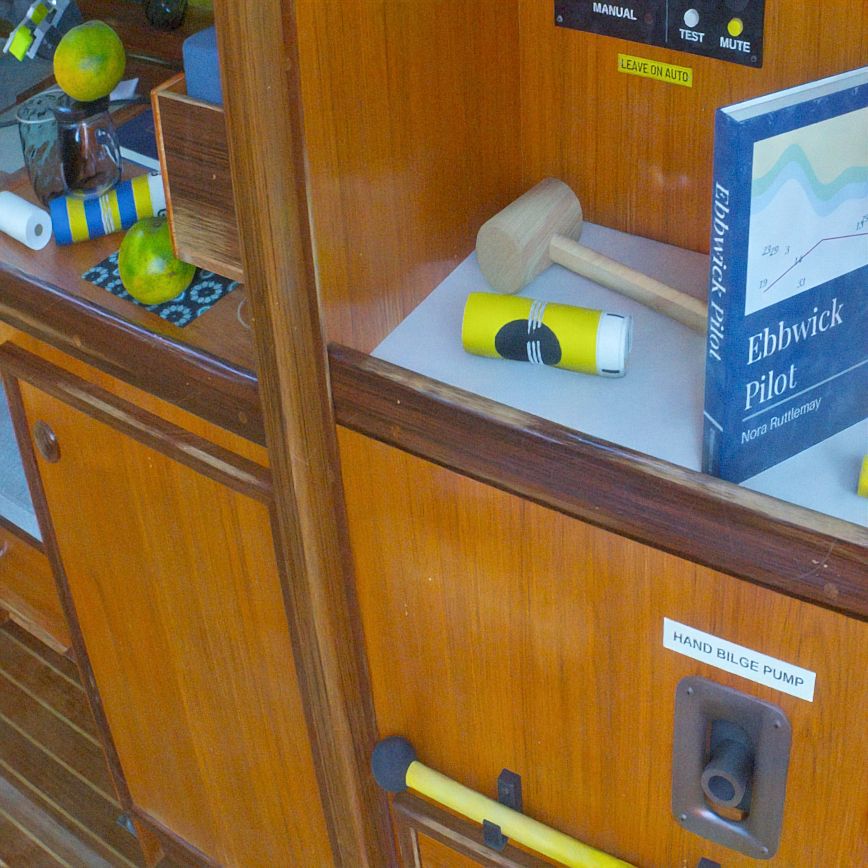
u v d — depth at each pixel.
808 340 0.872
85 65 1.130
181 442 1.074
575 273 1.113
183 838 1.422
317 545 0.973
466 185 1.104
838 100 0.806
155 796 1.413
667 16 1.066
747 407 0.858
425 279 1.064
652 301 1.036
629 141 1.135
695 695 0.884
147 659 1.275
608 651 0.912
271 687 1.168
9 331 1.187
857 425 0.940
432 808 1.096
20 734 1.743
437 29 1.010
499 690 0.989
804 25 1.018
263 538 1.074
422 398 0.899
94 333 1.073
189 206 0.887
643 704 0.918
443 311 1.057
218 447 1.071
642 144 1.130
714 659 0.867
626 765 0.955
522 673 0.967
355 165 0.933
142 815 1.446
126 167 1.368
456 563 0.951
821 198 0.829
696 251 1.147
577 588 0.901
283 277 0.875
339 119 0.902
